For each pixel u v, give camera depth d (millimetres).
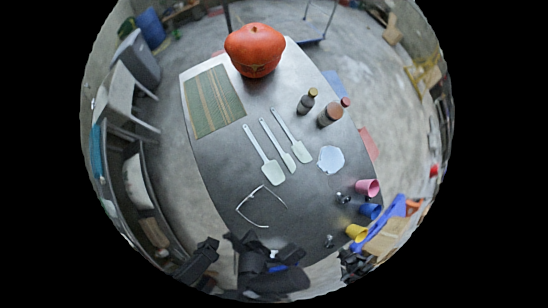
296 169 449
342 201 379
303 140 487
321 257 285
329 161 449
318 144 482
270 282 57
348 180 427
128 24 711
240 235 345
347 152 470
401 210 680
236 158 458
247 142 480
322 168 440
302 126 506
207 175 429
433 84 1433
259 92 553
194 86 558
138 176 655
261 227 346
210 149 465
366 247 510
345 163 454
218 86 558
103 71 506
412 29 1436
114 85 493
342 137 493
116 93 525
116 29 534
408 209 605
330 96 559
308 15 2111
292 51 651
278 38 416
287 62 619
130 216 397
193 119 502
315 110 532
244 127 499
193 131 483
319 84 579
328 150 464
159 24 1484
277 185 427
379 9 2420
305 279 59
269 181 432
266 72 513
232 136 486
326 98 554
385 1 1806
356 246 635
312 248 315
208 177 426
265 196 411
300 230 357
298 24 1619
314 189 420
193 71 594
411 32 1586
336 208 386
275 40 410
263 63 444
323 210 387
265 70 498
